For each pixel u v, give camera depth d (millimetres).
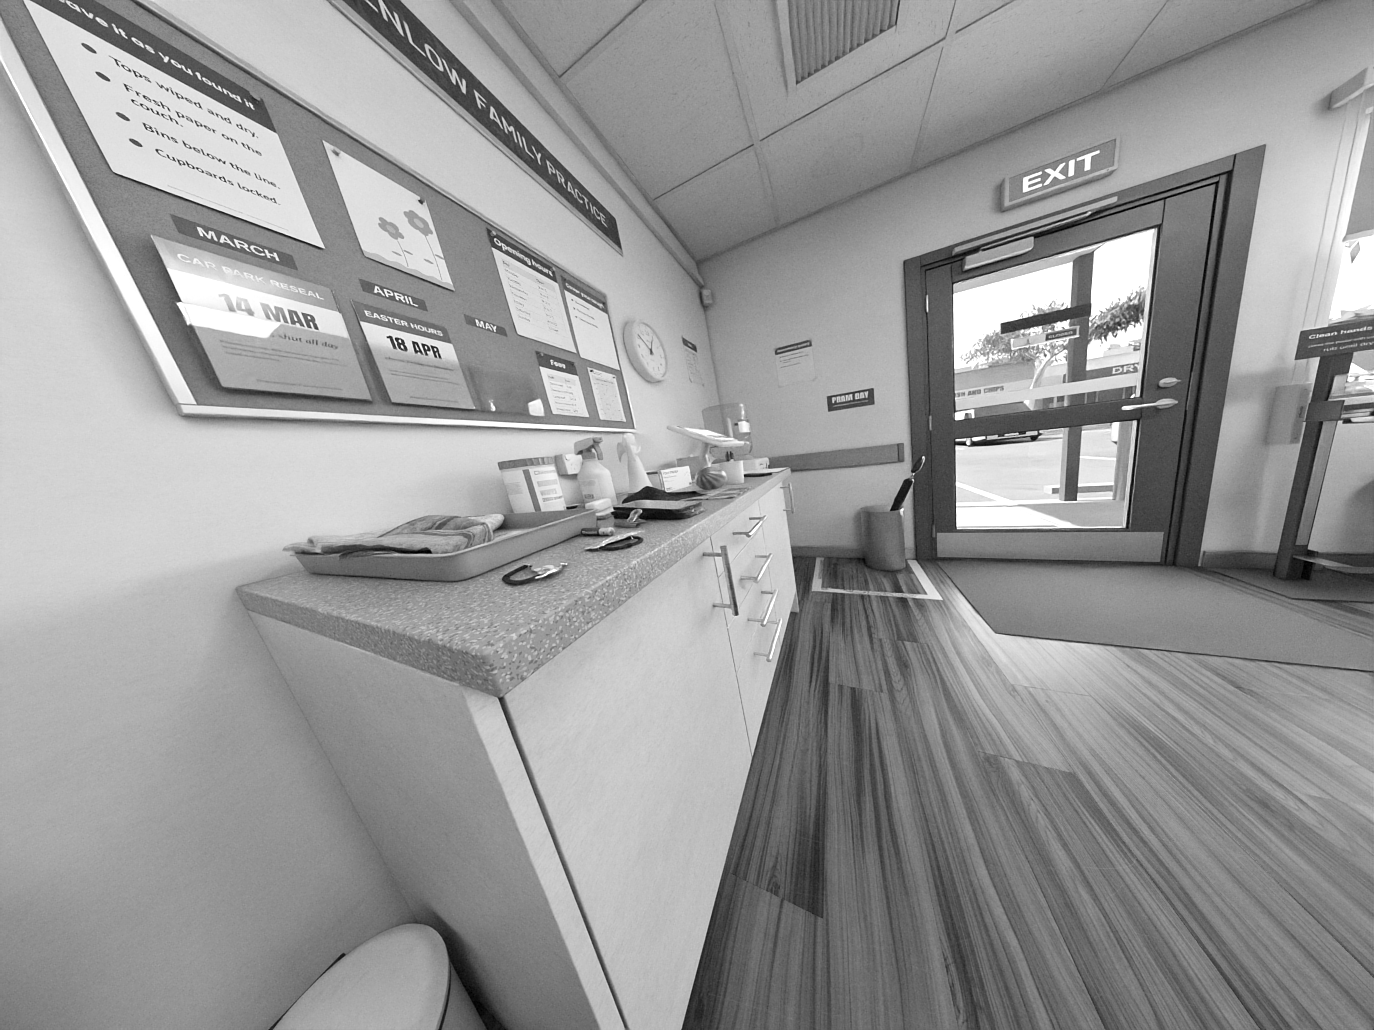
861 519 1953
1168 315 1365
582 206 1086
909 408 1822
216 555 401
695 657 505
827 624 1415
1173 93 1217
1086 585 1468
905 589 1644
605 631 326
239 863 398
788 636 1361
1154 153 1269
